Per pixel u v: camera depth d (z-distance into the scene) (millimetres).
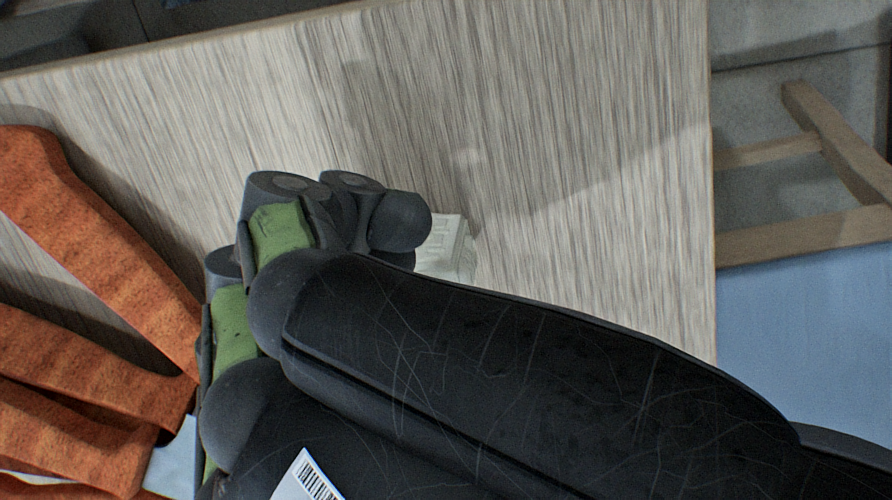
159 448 242
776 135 948
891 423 604
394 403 76
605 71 204
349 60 210
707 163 214
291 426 86
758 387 597
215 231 245
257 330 86
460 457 75
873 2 855
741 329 572
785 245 578
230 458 92
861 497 65
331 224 106
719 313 567
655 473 67
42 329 248
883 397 591
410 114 216
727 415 70
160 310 231
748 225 1017
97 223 226
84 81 222
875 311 553
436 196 229
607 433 69
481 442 73
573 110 210
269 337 85
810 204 991
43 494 277
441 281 85
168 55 215
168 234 247
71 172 232
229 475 93
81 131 231
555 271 238
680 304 240
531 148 218
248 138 226
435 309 79
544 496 71
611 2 194
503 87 209
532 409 71
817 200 987
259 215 108
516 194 226
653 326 245
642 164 216
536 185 224
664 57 200
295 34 208
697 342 247
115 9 957
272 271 87
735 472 66
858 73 897
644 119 209
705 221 224
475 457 74
